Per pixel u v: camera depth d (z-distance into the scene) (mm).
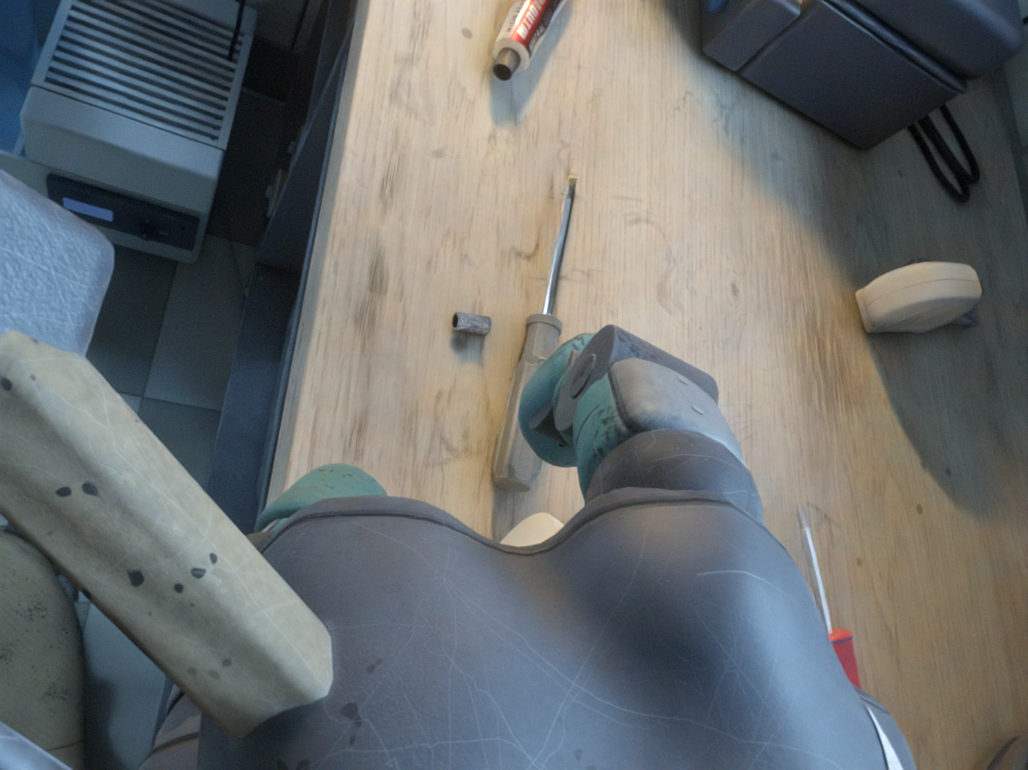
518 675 71
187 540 61
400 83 387
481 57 422
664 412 105
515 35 409
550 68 449
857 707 80
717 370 449
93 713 964
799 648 77
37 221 57
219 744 70
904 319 517
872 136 586
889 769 77
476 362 362
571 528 89
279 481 311
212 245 1218
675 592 76
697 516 84
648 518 84
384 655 70
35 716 730
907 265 522
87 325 61
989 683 499
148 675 1006
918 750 445
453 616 74
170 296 1161
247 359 1088
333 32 979
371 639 71
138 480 59
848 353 523
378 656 70
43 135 874
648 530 82
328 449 313
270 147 1322
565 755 68
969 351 611
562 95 447
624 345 127
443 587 77
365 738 64
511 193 405
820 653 79
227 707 66
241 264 1234
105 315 1105
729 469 94
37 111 855
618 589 78
